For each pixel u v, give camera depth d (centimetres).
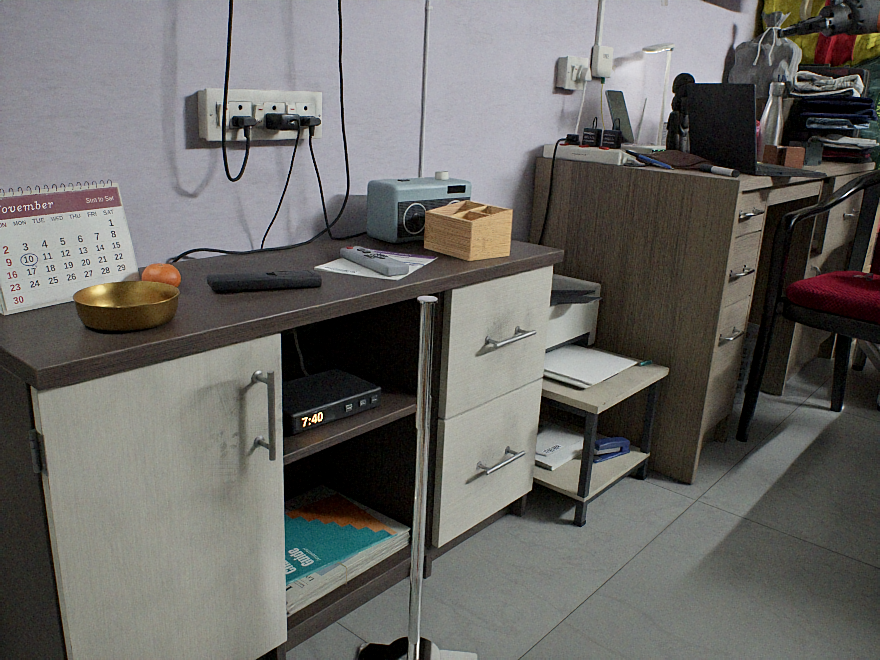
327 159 149.1
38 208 98.7
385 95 156.9
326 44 142.4
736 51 281.8
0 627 108.3
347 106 149.8
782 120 221.4
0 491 94.4
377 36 151.5
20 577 96.4
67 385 82.5
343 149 151.6
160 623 99.5
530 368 156.9
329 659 126.3
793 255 240.8
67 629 89.4
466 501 150.0
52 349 83.8
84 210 104.0
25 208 97.3
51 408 81.7
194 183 128.2
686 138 211.3
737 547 164.3
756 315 252.4
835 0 183.3
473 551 158.8
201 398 96.5
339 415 125.0
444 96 170.6
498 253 142.5
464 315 135.3
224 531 104.4
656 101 249.3
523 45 188.2
